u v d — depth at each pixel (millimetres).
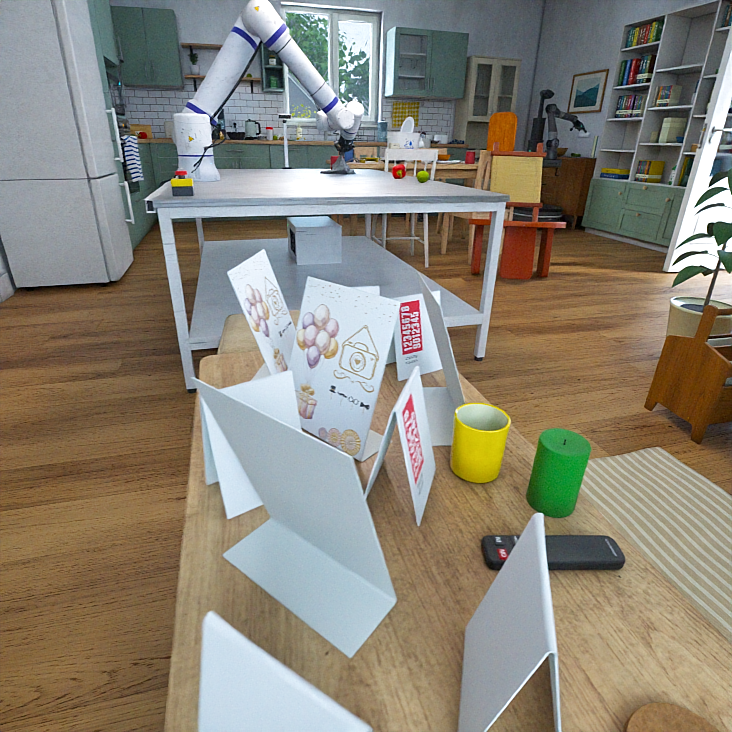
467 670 427
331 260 2761
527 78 6371
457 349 2213
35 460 1393
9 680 817
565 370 2027
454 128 6363
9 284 2838
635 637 473
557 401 1778
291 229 2795
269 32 2040
